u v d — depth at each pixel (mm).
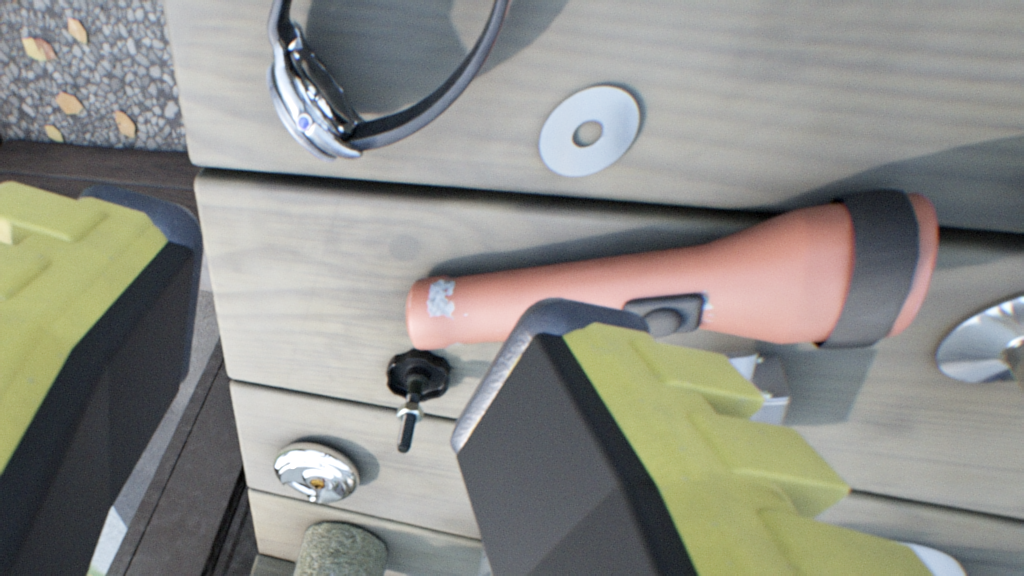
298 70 193
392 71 212
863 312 184
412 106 208
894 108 178
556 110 204
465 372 322
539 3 183
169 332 54
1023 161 179
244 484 739
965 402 248
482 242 255
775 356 254
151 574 656
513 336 59
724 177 207
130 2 986
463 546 486
